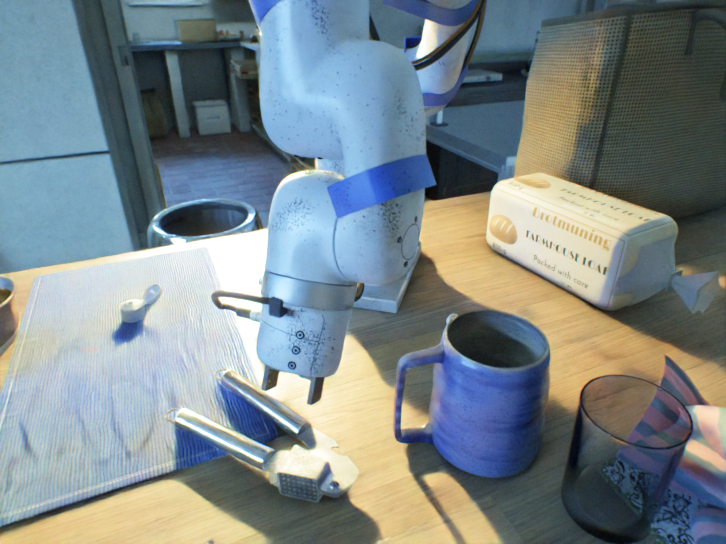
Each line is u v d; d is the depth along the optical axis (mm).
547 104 806
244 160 4481
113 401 500
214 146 4917
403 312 642
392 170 331
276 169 4236
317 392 413
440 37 482
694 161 834
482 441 401
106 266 754
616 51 701
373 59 322
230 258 779
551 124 805
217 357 560
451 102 2837
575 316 631
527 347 443
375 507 396
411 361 406
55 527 383
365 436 460
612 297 615
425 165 359
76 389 516
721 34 731
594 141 758
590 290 634
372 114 322
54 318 631
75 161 2038
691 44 711
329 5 328
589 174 784
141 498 405
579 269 642
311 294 379
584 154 770
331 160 624
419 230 379
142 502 401
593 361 553
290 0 327
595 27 711
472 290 689
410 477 420
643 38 693
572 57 747
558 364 548
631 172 789
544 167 834
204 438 441
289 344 394
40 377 532
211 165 4352
